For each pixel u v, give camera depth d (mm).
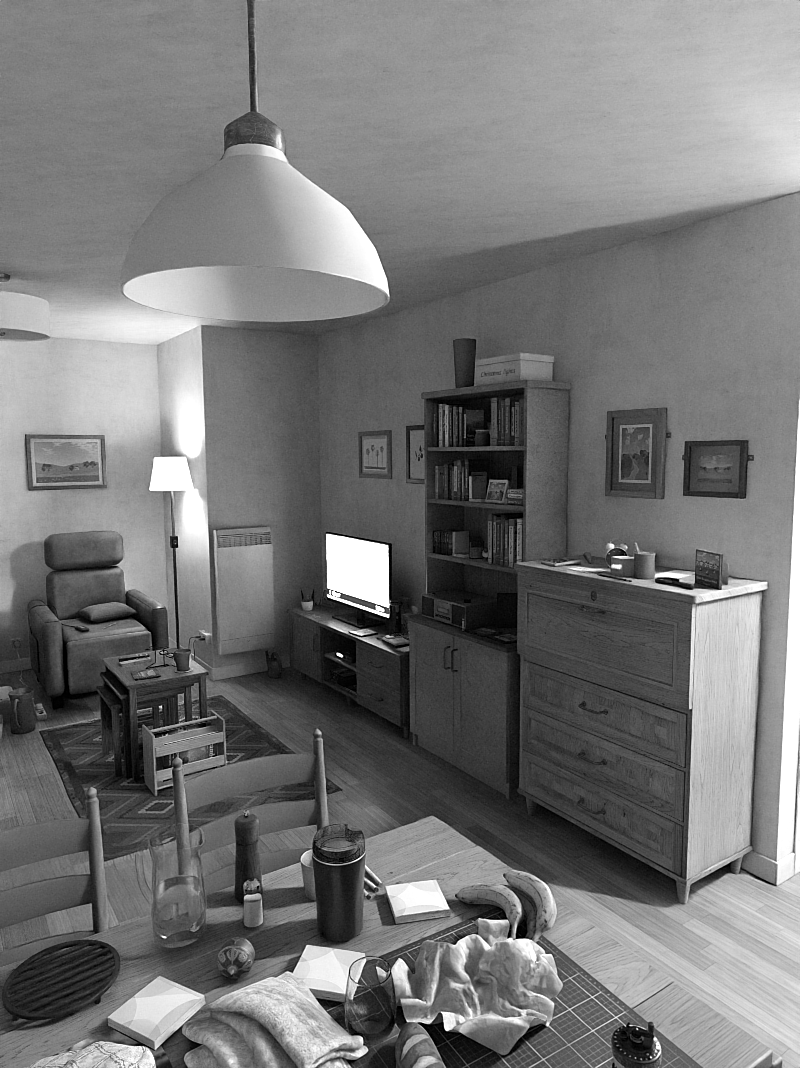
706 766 2575
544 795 3137
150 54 1616
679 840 2576
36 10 1453
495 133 2030
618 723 2775
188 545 5545
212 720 3760
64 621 5133
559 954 1273
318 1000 1171
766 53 1631
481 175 2337
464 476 3757
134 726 3602
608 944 1303
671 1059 1052
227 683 5183
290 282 1124
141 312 4546
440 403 3962
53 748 4046
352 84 1754
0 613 5432
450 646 3687
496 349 3839
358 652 4400
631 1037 980
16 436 5393
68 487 5601
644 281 3048
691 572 2869
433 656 3824
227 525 5217
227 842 1763
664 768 2609
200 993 1192
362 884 1326
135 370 5825
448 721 3743
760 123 1980
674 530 3006
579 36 1559
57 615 4999
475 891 1405
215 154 2158
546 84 1761
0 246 3090
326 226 850
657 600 2565
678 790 2565
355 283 1074
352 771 3735
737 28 1533
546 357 3418
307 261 824
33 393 5432
